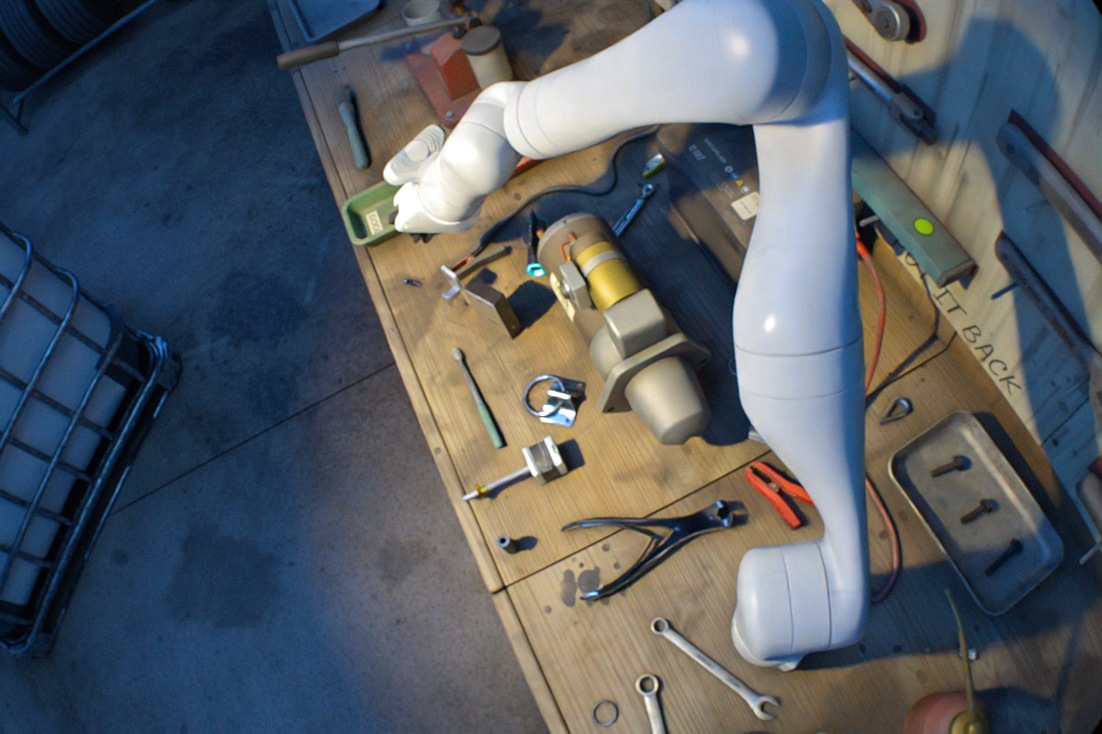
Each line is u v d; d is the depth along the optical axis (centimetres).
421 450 206.0
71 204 304.7
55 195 312.8
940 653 74.8
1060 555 71.8
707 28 40.1
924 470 83.2
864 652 77.4
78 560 217.7
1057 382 66.7
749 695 78.1
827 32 40.7
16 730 194.3
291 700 182.1
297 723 178.9
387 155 130.0
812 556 54.1
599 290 83.8
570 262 85.8
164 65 336.6
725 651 81.5
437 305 112.6
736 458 91.4
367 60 144.7
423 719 172.8
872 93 72.9
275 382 228.6
